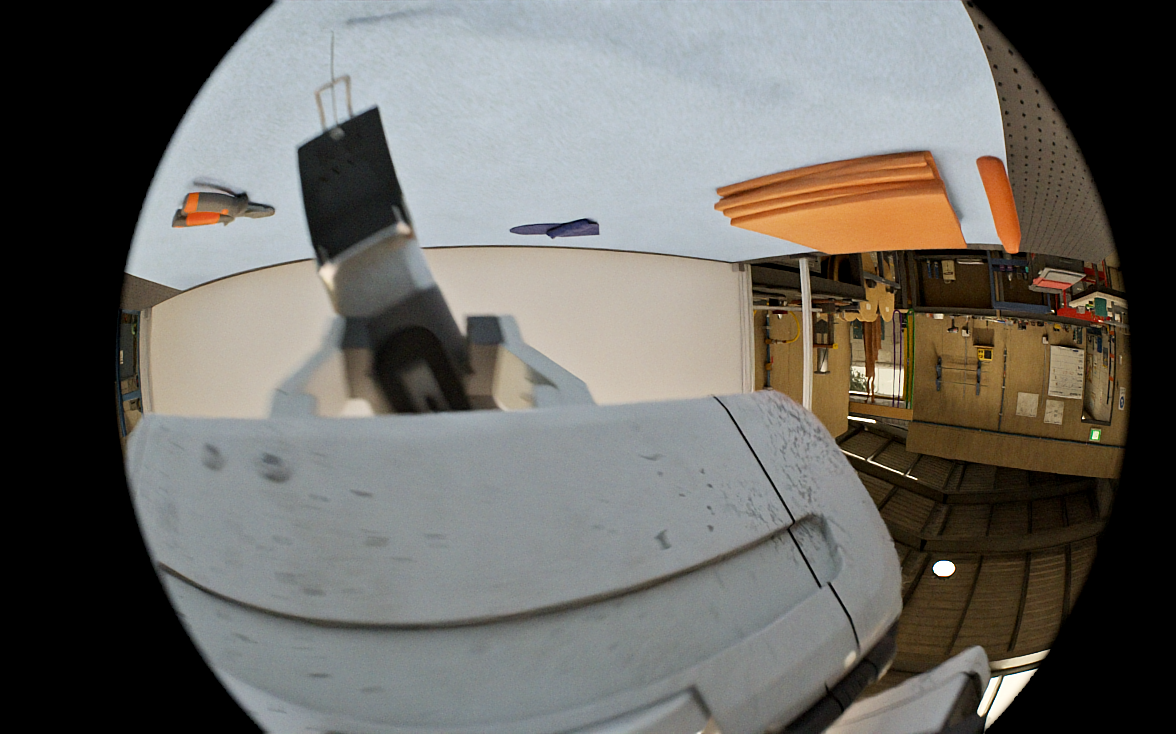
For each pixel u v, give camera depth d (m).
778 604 0.056
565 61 0.189
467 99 0.217
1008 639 1.096
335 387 0.079
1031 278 1.296
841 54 0.146
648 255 0.999
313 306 0.569
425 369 0.109
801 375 2.852
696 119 0.282
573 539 0.055
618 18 0.145
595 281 0.920
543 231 0.668
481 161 0.339
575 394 0.091
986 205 0.301
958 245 0.405
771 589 0.059
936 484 6.109
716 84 0.221
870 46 0.123
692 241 0.828
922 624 2.612
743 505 0.070
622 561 0.054
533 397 0.087
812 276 1.565
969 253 3.208
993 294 1.845
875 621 0.052
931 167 0.255
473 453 0.060
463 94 0.208
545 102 0.243
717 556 0.060
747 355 1.205
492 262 0.780
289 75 0.087
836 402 3.270
